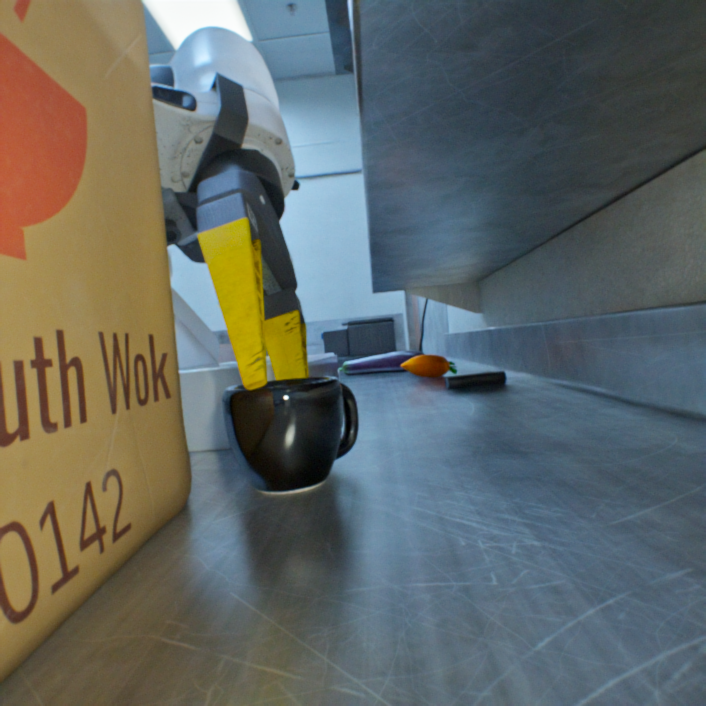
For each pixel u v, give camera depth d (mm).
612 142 328
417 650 114
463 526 184
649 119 296
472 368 1000
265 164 351
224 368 375
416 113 259
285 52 3659
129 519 179
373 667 109
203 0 3041
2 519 120
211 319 4082
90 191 177
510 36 199
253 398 235
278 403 233
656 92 261
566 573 142
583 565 146
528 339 696
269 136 358
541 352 646
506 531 176
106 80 199
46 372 142
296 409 235
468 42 200
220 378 375
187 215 368
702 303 323
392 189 386
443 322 1746
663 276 419
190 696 105
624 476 225
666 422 330
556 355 593
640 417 354
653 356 385
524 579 141
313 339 4042
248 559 172
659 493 199
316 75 3993
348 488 246
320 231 4026
